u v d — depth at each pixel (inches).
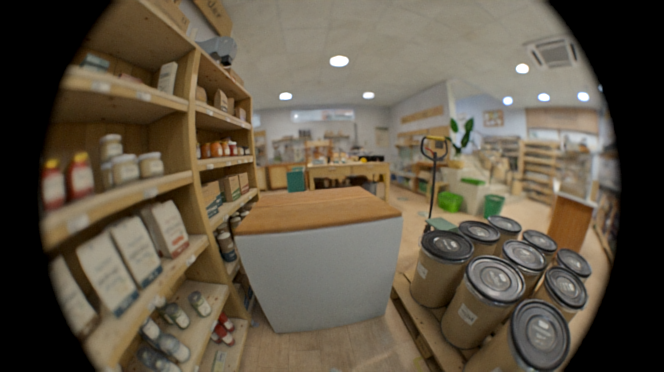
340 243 26.49
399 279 41.45
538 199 83.39
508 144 114.53
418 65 84.01
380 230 27.34
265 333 30.19
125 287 5.85
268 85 118.82
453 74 82.83
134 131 13.90
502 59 38.80
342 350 26.34
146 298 7.85
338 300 30.28
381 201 35.12
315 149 213.29
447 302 27.96
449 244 30.22
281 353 25.10
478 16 20.88
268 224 26.14
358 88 143.03
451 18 30.63
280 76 105.65
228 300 28.85
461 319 17.51
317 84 130.61
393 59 82.17
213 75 26.37
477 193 81.42
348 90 149.07
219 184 36.80
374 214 28.20
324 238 25.70
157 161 13.47
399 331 29.16
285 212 31.56
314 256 26.26
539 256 14.37
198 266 25.78
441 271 26.44
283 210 32.75
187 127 18.87
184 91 16.98
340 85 135.34
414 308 30.37
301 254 25.73
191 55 15.08
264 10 35.58
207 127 37.04
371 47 71.04
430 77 98.72
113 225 7.68
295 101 175.32
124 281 5.98
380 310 34.39
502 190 100.60
